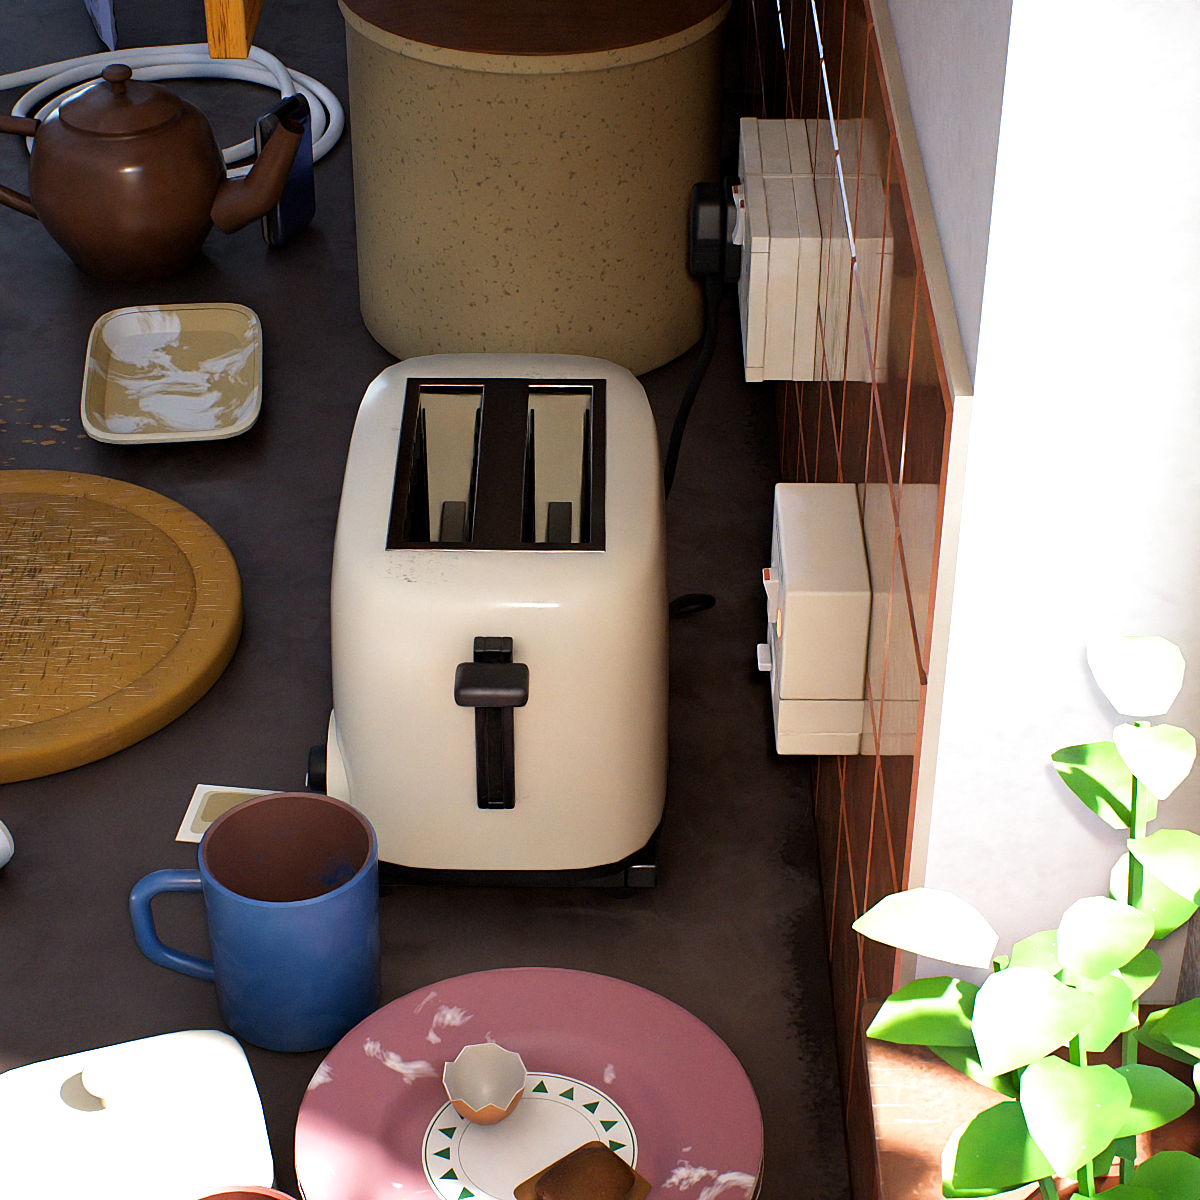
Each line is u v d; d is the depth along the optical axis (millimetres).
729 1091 1171
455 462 1446
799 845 1356
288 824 1248
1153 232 822
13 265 1875
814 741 1137
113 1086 1108
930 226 955
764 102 1856
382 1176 1135
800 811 1380
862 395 1140
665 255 1706
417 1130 1166
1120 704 807
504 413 1339
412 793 1270
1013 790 950
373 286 1754
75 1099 1127
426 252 1691
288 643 1501
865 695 1118
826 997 1264
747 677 1476
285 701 1457
